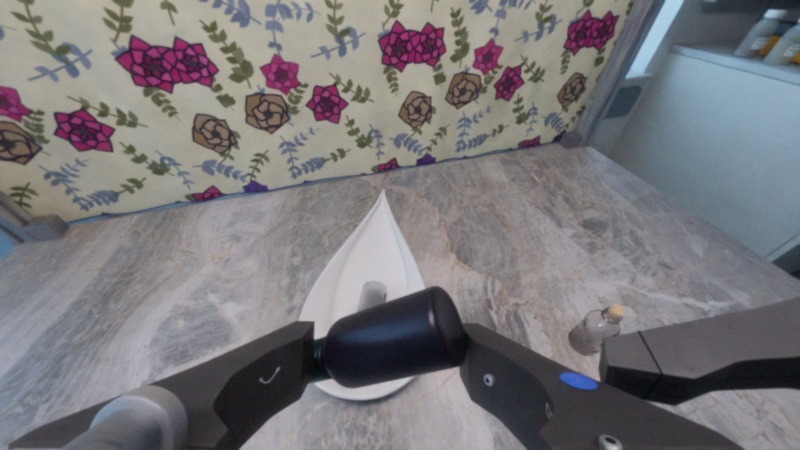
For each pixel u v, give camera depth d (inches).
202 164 24.01
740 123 39.13
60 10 15.95
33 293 19.14
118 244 22.28
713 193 43.40
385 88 23.79
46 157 20.58
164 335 17.02
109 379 15.29
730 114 39.89
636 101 50.25
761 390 14.79
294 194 26.72
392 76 23.38
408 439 13.37
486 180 28.21
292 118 23.43
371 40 21.05
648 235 22.75
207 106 21.15
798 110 34.26
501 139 31.26
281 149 24.83
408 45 22.12
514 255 21.33
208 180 25.05
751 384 3.48
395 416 14.03
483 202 25.78
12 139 19.33
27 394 14.79
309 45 20.33
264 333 17.08
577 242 22.25
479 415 14.05
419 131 27.35
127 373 15.50
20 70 17.03
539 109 29.68
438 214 24.64
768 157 37.32
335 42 20.60
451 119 27.66
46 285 19.59
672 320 17.58
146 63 18.61
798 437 13.37
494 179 28.32
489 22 22.45
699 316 17.76
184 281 19.78
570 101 30.22
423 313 4.28
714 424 13.75
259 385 3.86
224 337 16.92
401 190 27.10
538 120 30.60
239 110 21.72
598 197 26.23
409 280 18.54
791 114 34.82
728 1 42.02
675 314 17.86
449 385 15.02
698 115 43.21
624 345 3.58
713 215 43.94
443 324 4.40
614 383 3.77
